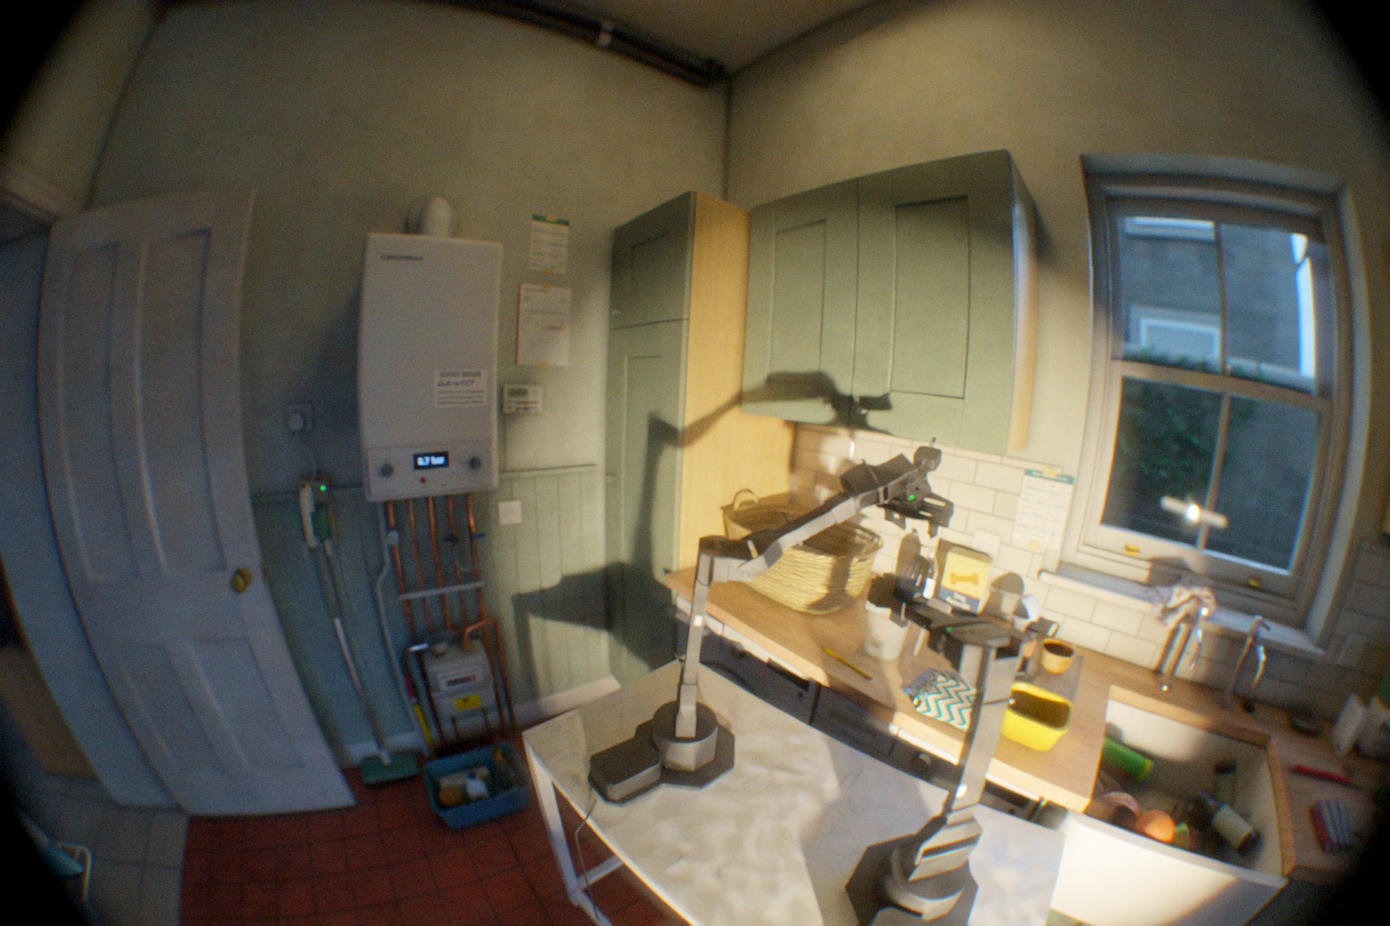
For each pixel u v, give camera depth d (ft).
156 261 1.601
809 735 2.587
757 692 3.838
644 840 1.749
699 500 4.739
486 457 3.775
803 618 3.776
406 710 4.381
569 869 2.744
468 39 3.353
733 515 4.786
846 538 4.561
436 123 3.524
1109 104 2.036
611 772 2.038
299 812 2.796
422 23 2.922
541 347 4.984
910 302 3.191
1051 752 1.842
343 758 3.768
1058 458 3.140
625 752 2.202
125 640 1.572
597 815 1.880
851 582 3.790
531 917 2.653
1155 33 1.287
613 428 5.513
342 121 2.840
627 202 5.278
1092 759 1.666
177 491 2.108
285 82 2.203
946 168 2.700
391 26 2.708
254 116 2.125
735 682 3.958
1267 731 1.002
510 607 5.214
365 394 3.003
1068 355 2.977
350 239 3.324
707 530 4.893
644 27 4.538
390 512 3.952
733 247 4.423
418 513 4.324
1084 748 1.778
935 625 1.602
